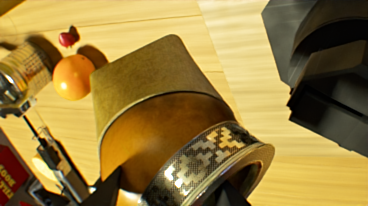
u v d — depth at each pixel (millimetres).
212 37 429
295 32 381
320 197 560
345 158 494
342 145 269
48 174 797
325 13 297
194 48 461
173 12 439
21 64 523
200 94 199
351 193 533
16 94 570
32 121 721
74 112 639
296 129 474
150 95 188
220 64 464
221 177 164
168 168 167
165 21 450
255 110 476
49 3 496
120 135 176
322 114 259
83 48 528
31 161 853
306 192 563
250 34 411
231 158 171
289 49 396
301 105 260
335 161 503
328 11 297
